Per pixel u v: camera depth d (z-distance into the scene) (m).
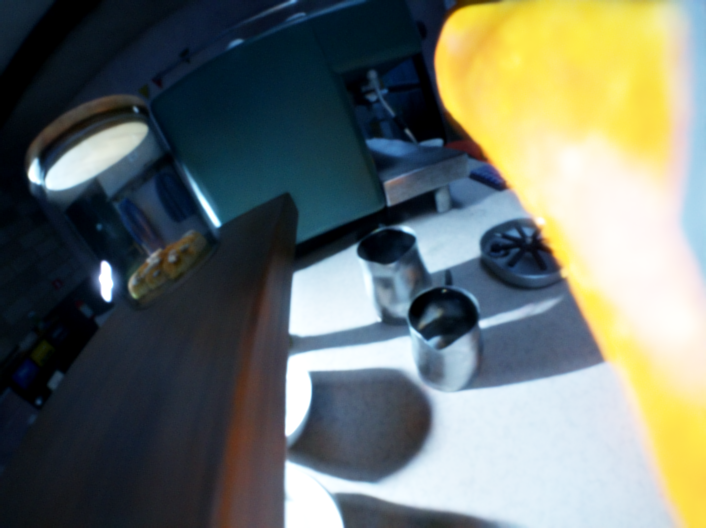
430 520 0.127
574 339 0.186
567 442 0.123
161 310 0.155
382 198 0.443
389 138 4.590
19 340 1.478
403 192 0.447
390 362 0.277
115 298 3.061
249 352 0.087
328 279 0.479
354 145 0.385
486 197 0.491
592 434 0.114
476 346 0.187
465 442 0.170
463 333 0.255
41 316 1.854
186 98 0.310
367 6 0.263
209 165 0.374
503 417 0.170
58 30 0.697
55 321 1.769
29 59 0.694
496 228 0.359
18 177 1.775
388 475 0.173
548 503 0.096
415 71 2.162
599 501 0.074
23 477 0.050
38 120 1.403
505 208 0.428
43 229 2.136
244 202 0.416
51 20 0.613
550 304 0.233
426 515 0.132
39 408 1.321
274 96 0.331
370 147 0.835
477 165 0.664
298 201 0.427
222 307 0.121
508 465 0.136
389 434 0.206
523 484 0.118
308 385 0.263
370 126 5.565
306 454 0.216
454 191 0.577
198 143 0.352
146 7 1.176
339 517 0.135
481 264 0.341
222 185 0.395
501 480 0.129
